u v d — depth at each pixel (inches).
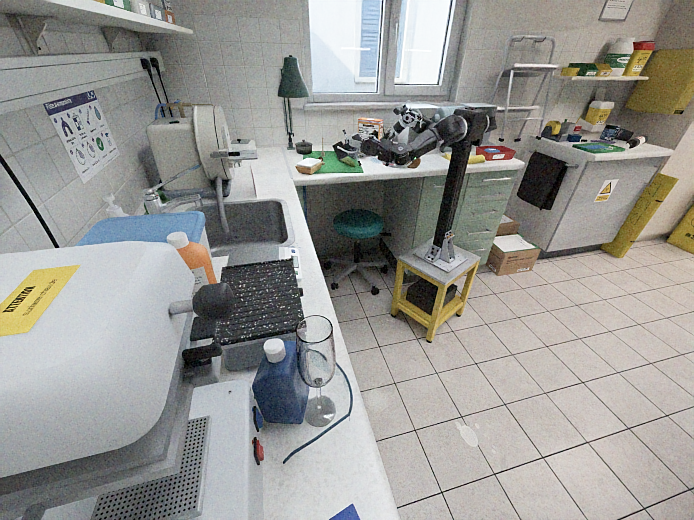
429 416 56.99
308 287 32.50
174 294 9.84
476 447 52.74
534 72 81.34
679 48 84.68
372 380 62.92
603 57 88.33
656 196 89.76
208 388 17.80
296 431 20.25
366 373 64.25
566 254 104.12
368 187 91.61
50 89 27.26
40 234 26.35
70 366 6.37
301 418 20.02
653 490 48.26
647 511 46.05
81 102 35.04
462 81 81.42
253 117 73.05
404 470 49.58
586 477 49.46
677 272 97.36
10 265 9.05
